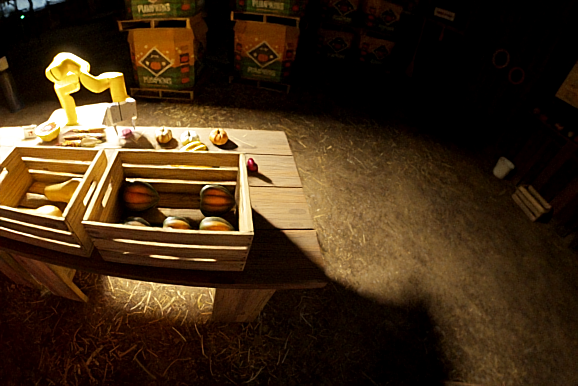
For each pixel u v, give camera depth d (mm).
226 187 912
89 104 3625
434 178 2100
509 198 1672
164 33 3001
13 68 6012
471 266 1252
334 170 2310
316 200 2029
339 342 1129
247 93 3687
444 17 2871
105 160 868
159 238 609
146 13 2874
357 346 1083
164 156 840
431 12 3200
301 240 778
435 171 2185
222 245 607
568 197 1025
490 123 2238
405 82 4418
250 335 1247
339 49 4538
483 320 906
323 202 2005
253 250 765
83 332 1261
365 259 1538
